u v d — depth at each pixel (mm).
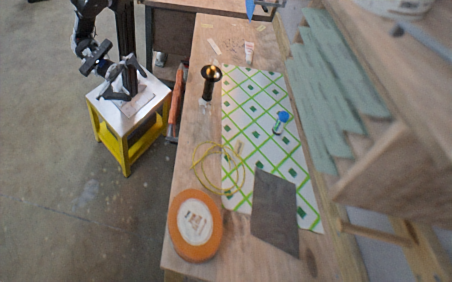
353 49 347
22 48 2285
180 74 1385
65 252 1171
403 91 229
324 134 377
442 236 353
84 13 839
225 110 823
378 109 311
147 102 1311
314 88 449
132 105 1292
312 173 674
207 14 1278
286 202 615
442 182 282
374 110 309
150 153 1546
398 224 399
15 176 1427
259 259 534
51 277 1104
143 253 1173
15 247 1182
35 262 1141
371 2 331
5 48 2281
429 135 199
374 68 268
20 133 1634
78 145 1578
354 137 332
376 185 311
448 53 240
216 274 514
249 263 528
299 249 548
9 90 1907
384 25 310
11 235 1217
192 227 538
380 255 451
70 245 1191
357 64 376
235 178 658
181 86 1411
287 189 638
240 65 993
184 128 772
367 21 316
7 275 1106
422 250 356
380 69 260
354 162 349
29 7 2831
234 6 1345
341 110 363
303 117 451
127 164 1347
